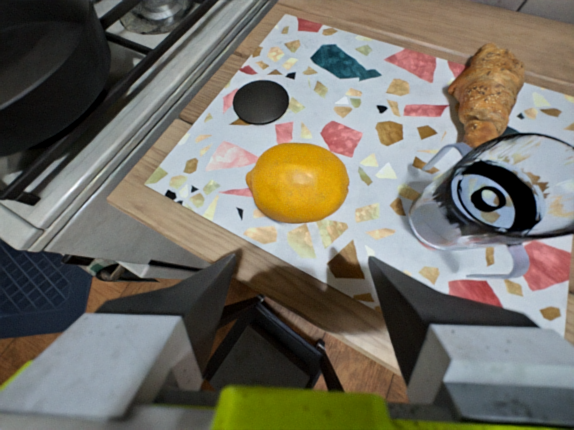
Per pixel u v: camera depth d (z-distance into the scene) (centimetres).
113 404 5.2
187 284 9.8
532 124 25.2
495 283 19.3
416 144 24.8
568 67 28.3
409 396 8.2
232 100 28.1
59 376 5.9
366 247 20.8
